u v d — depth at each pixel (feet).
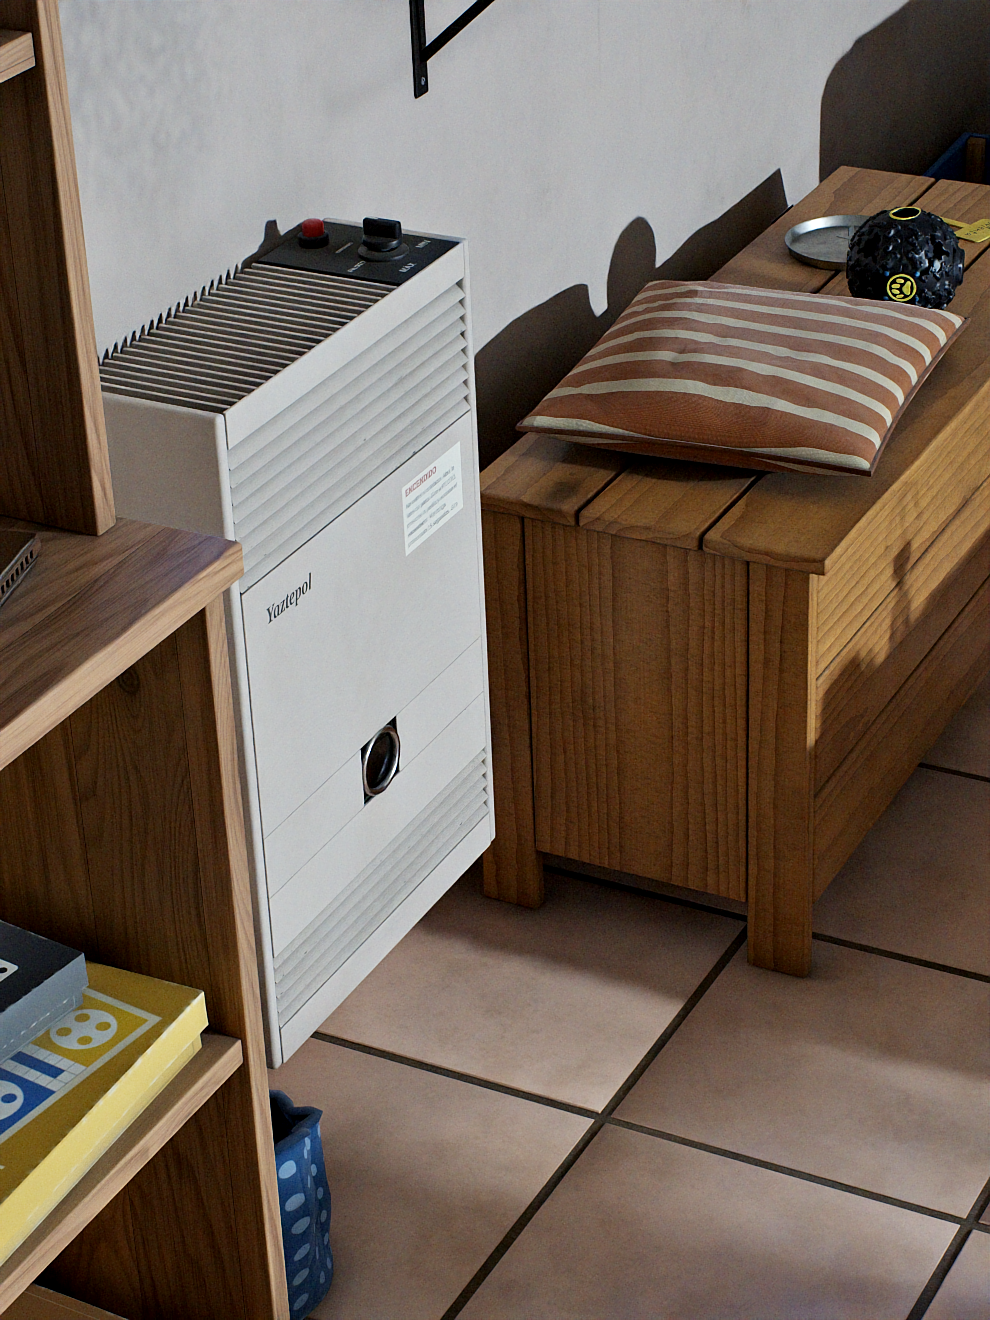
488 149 9.109
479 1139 8.476
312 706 7.748
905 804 9.957
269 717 7.555
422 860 8.537
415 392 7.946
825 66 11.499
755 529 8.506
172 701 6.145
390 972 9.216
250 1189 6.722
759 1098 8.593
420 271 7.821
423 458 8.033
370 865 8.254
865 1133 8.433
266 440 7.279
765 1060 8.750
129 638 5.685
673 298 9.426
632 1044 8.843
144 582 5.852
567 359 9.919
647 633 8.778
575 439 8.858
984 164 12.969
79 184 7.219
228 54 7.698
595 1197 8.232
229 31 7.681
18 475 6.060
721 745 8.837
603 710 8.986
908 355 9.084
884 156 12.297
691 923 9.388
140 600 5.786
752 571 8.504
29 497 6.074
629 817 9.127
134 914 6.491
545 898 9.544
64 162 5.670
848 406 8.721
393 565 8.000
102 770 6.334
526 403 9.704
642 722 8.937
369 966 8.350
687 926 9.375
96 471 5.976
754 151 11.025
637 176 10.133
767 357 8.920
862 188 10.903
